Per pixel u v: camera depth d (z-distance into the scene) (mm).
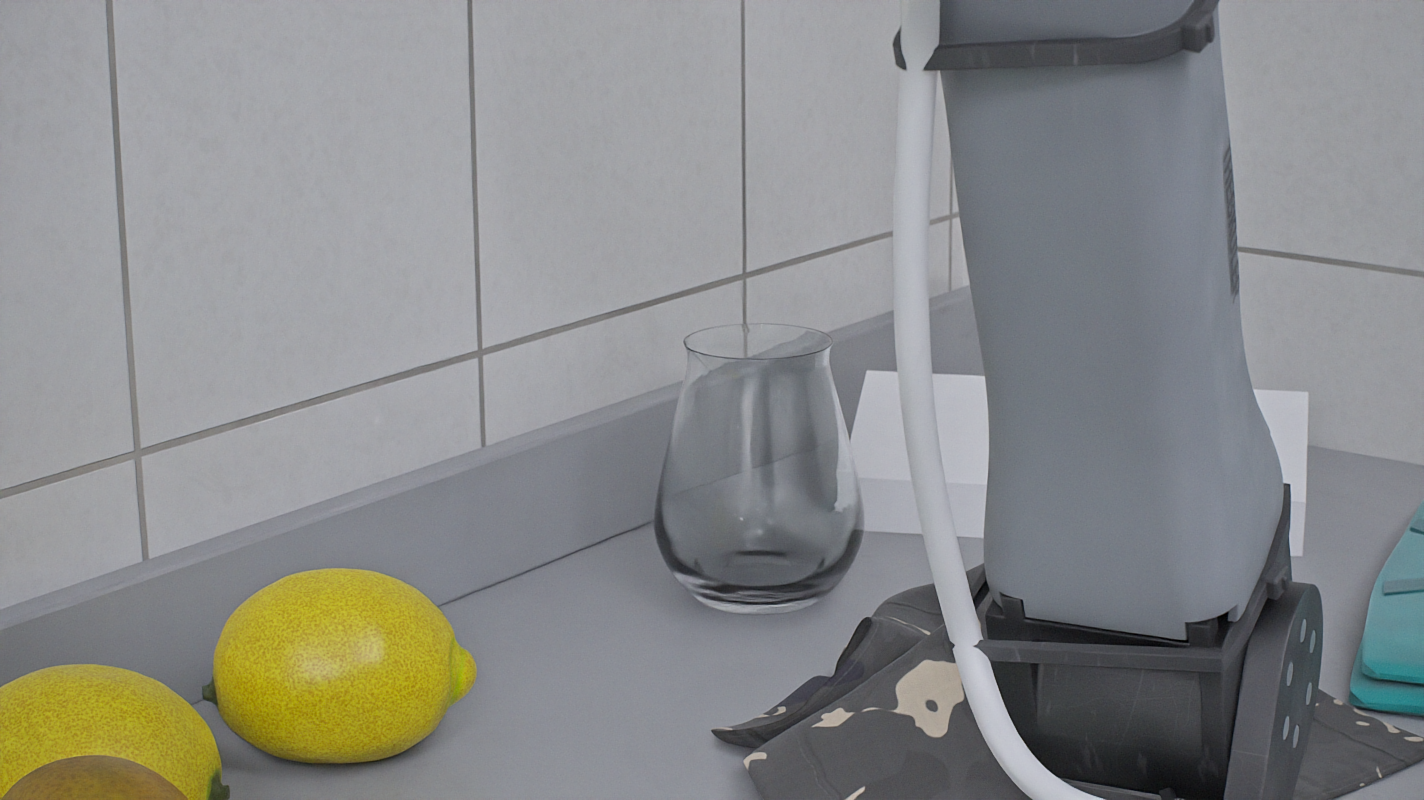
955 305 1386
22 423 902
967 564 1125
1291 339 1311
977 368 1417
